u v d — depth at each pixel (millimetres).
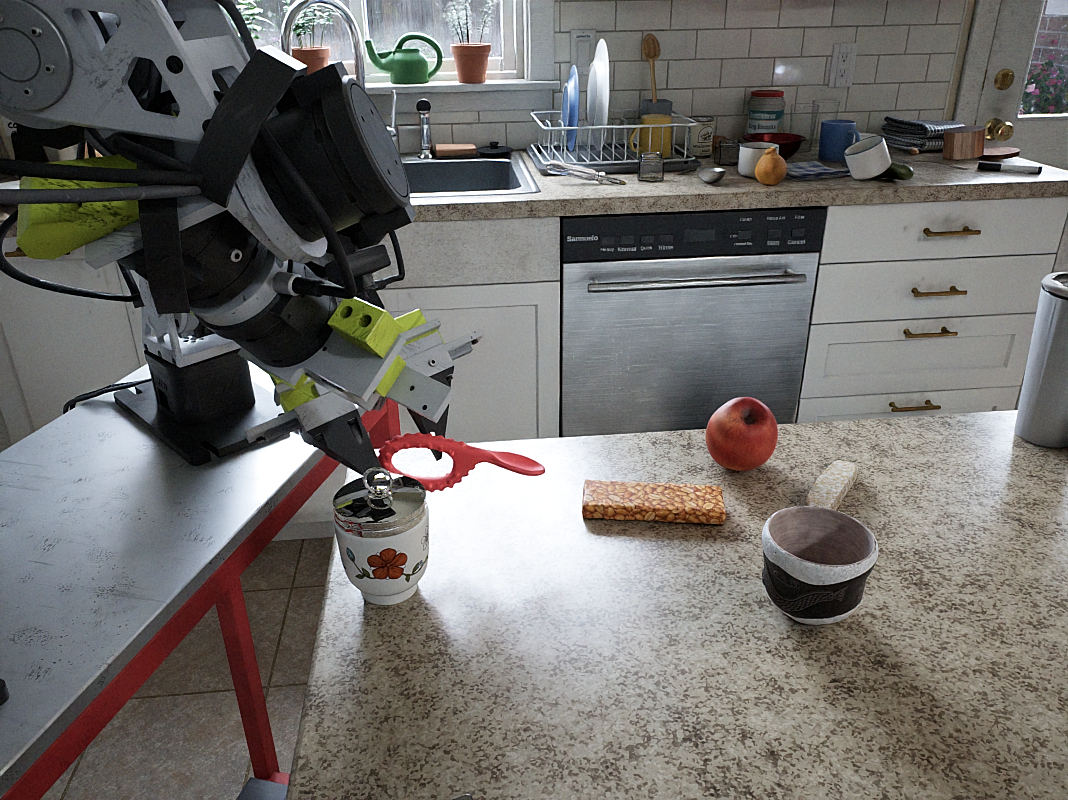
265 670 1805
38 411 1917
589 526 690
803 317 1990
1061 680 529
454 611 597
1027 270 1997
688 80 2327
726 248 1893
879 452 793
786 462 779
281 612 1975
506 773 472
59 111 334
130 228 358
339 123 348
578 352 1973
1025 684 526
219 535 697
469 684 534
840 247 1925
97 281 1800
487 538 677
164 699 1735
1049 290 750
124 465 805
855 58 2339
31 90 327
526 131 2344
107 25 336
